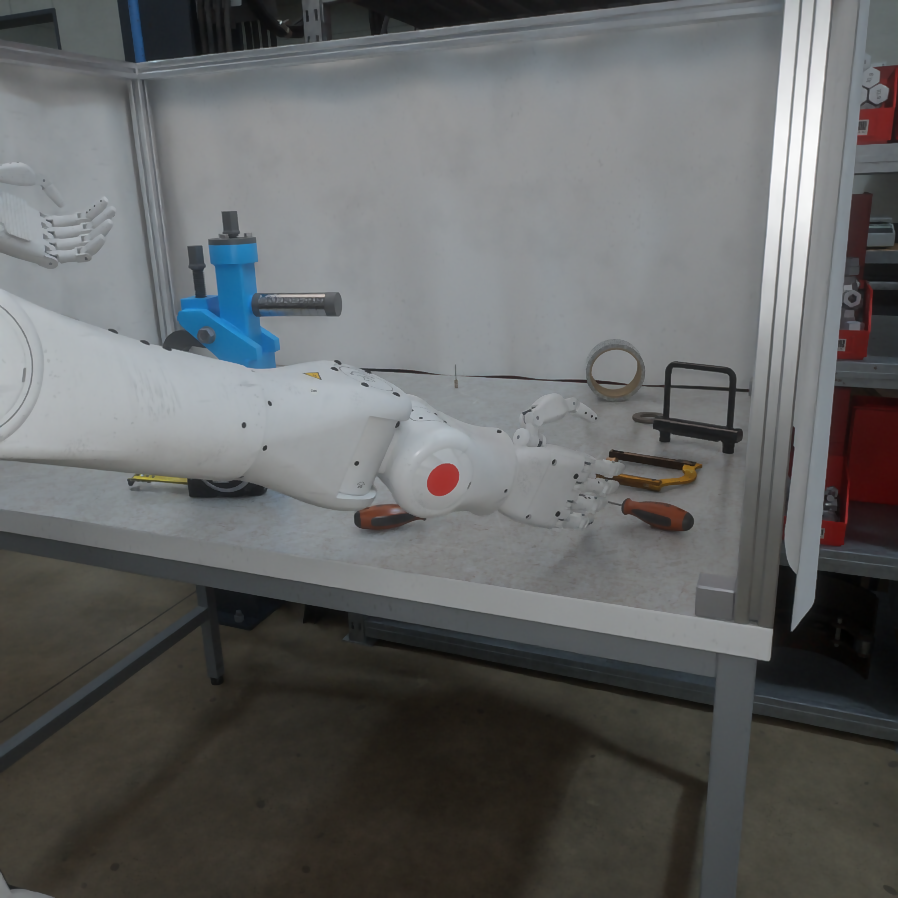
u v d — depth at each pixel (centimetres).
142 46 184.9
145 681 204.0
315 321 166.0
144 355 46.8
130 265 168.5
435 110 144.8
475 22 218.2
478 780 165.8
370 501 64.0
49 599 248.2
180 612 237.7
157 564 90.1
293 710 190.5
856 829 150.0
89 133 157.1
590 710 186.7
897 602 220.7
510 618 74.7
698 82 128.7
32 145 145.8
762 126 126.4
